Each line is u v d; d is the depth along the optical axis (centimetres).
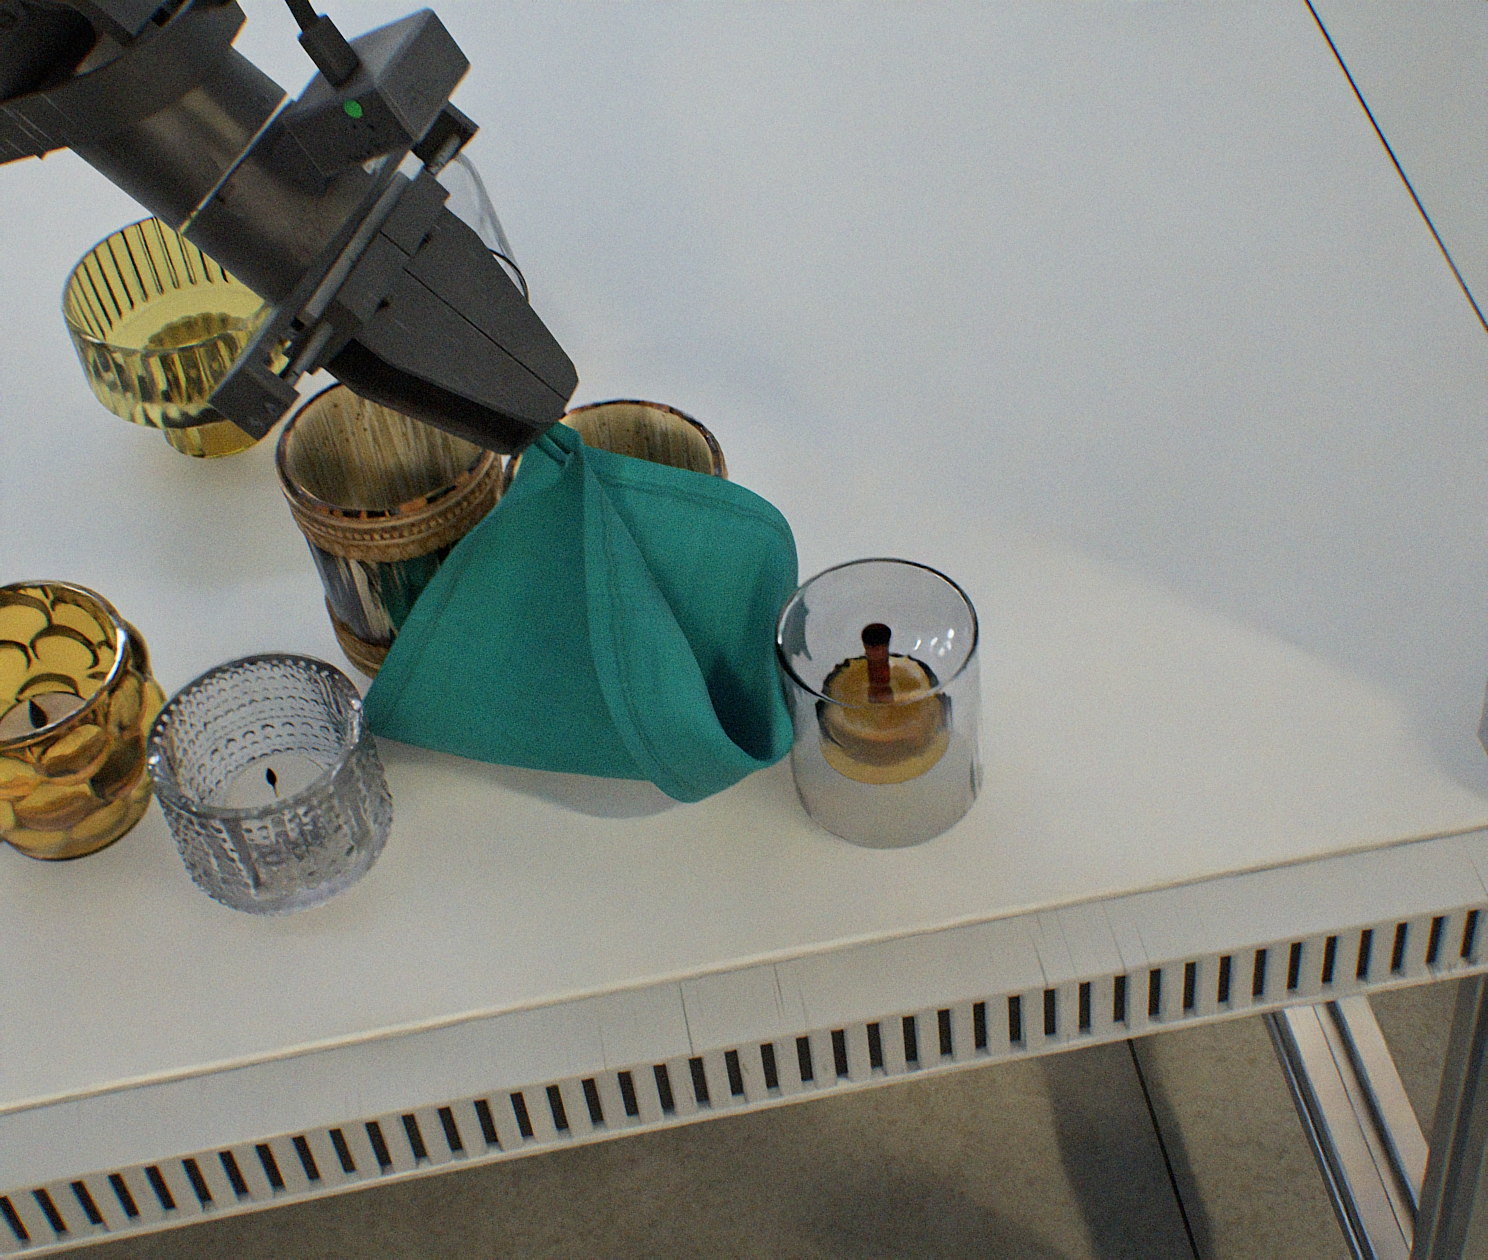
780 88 124.9
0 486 110.8
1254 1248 159.6
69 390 114.5
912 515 104.9
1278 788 94.0
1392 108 116.2
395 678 92.9
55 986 92.9
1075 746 96.1
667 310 114.7
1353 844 92.1
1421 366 108.0
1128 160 118.8
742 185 120.2
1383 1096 140.3
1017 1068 169.5
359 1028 90.5
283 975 92.3
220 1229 166.8
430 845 95.6
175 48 80.4
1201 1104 166.6
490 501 96.4
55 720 96.0
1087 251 114.8
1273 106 120.5
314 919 93.8
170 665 102.9
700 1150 167.5
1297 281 112.3
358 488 101.6
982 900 91.8
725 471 93.6
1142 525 103.4
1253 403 107.5
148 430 112.3
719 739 88.4
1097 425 107.4
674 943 91.7
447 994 91.1
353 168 83.8
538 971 91.4
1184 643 99.0
